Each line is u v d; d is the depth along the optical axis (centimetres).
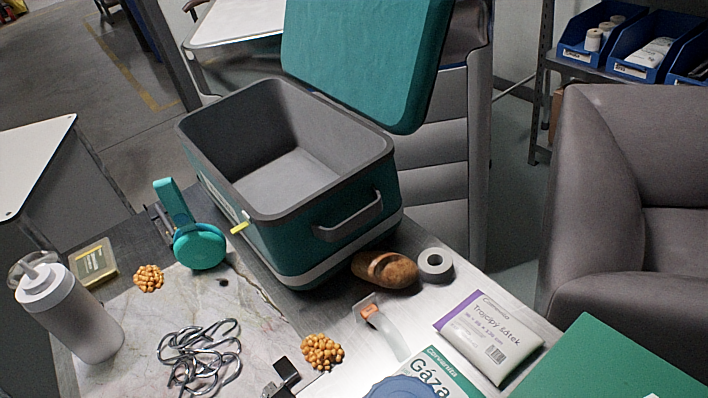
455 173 131.1
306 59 82.4
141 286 76.6
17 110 364.9
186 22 193.7
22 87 404.7
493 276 163.4
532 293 155.3
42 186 100.4
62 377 66.5
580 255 76.9
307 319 66.9
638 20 160.1
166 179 66.2
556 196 89.3
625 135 108.6
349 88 73.6
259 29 105.9
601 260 78.1
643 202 113.9
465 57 107.8
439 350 59.6
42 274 58.3
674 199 109.8
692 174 104.5
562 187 89.3
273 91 92.2
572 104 109.4
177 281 77.0
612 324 71.7
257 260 77.8
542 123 221.2
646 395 41.3
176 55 196.6
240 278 75.1
